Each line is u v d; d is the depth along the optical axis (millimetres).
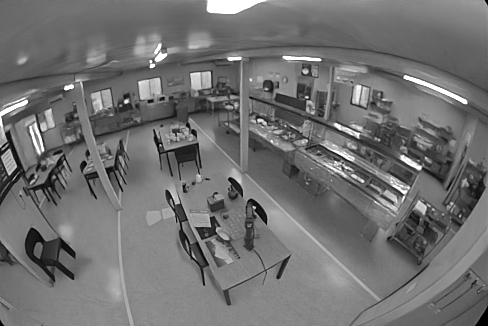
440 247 1547
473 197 1307
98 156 2407
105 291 1507
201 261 1829
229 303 1617
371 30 574
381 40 675
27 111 3958
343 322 1244
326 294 1672
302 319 1423
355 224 2673
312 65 4433
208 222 1936
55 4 144
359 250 2181
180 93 8336
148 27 734
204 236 1855
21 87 500
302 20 727
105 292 1493
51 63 611
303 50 1788
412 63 794
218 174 2927
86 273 1640
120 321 1191
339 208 3082
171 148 3780
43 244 1287
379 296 1386
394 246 2038
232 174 4199
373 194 2141
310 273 2007
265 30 1102
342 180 2565
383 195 2220
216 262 1567
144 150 5325
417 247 1700
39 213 1608
